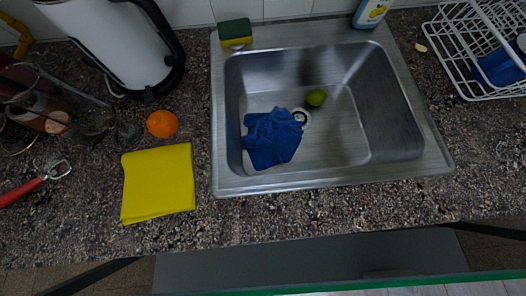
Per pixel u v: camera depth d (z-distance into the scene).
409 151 0.401
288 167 0.527
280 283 0.821
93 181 0.358
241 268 0.844
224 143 0.377
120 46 0.304
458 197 0.331
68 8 0.239
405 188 0.339
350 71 0.567
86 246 0.319
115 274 1.042
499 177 0.341
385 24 0.481
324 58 0.509
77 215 0.337
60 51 0.482
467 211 0.322
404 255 0.846
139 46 0.325
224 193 0.340
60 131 0.314
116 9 0.274
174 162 0.353
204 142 0.381
